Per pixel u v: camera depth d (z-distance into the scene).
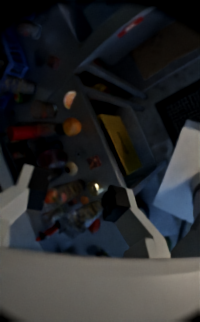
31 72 0.718
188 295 0.051
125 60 1.123
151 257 0.067
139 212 0.086
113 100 0.868
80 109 0.608
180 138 0.537
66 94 0.596
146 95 1.256
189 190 0.559
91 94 0.701
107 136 1.088
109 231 0.674
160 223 1.103
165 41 0.926
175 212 0.607
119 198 0.088
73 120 0.558
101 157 0.606
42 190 0.071
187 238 0.268
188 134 0.519
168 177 0.593
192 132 0.511
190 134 0.516
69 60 0.581
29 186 0.069
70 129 0.558
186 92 1.107
